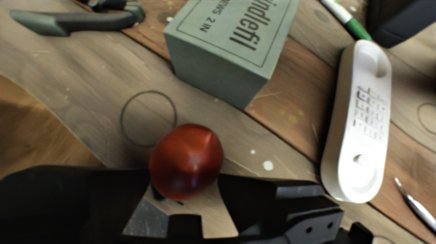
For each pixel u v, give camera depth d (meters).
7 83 0.292
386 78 0.178
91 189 0.052
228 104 0.182
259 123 0.188
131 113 0.168
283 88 0.193
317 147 0.182
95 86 0.170
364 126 0.155
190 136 0.106
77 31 0.182
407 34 0.209
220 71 0.125
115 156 0.157
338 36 0.227
